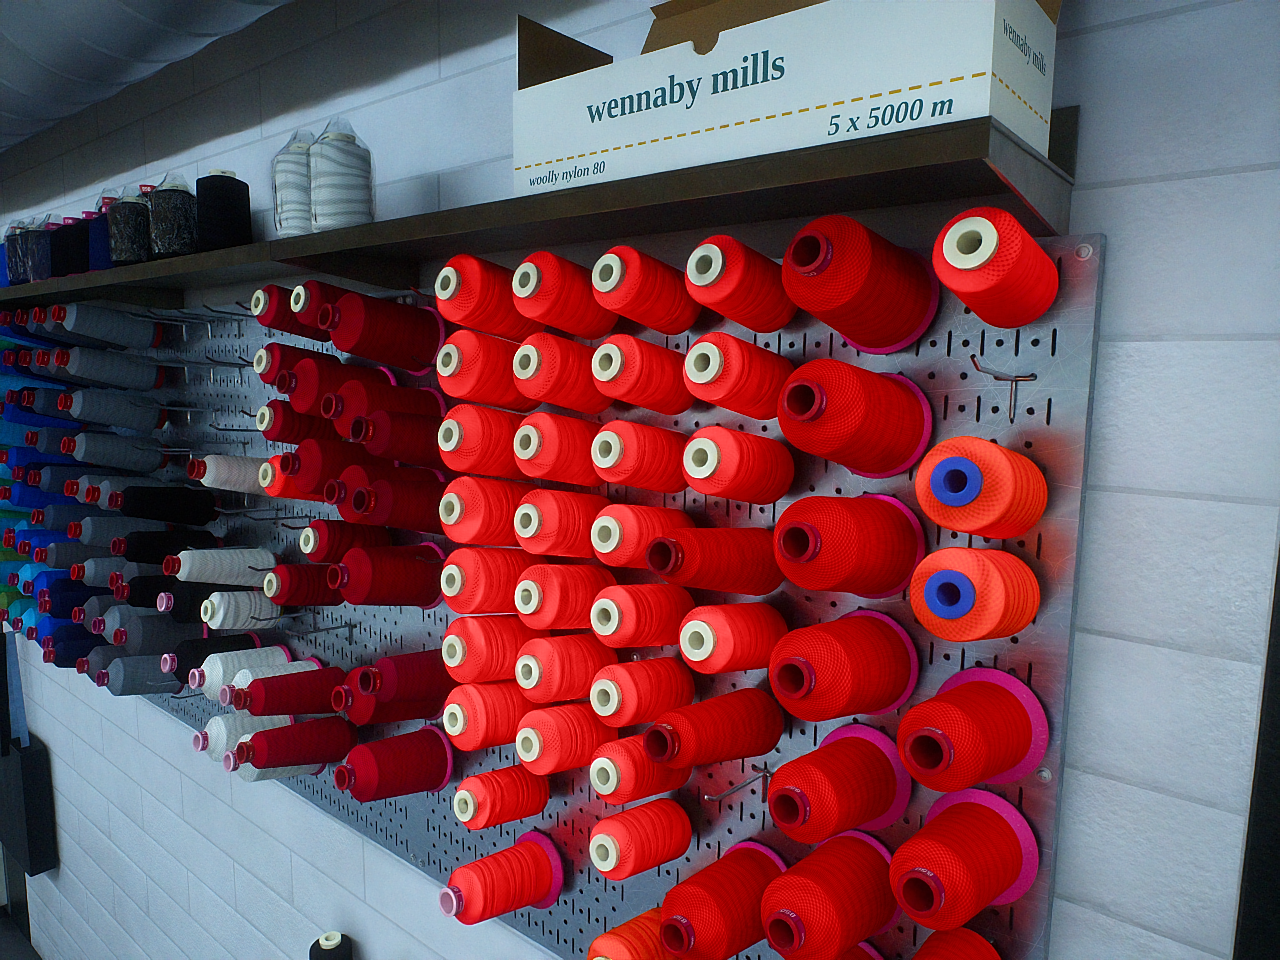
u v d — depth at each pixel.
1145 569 0.612
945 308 0.665
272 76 1.299
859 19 0.508
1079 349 0.607
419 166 1.093
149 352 1.630
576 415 0.928
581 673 0.851
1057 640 0.635
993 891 0.599
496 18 0.980
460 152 1.041
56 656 1.663
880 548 0.631
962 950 0.644
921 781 0.578
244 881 1.625
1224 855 0.597
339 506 1.000
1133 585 0.618
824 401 0.587
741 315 0.694
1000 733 0.584
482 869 0.941
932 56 0.483
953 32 0.475
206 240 1.107
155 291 1.519
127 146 1.658
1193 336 0.582
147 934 1.992
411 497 0.926
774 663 0.650
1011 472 0.545
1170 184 0.582
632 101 0.621
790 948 0.636
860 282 0.580
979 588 0.558
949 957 0.633
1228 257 0.564
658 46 0.804
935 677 0.697
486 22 0.991
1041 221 0.635
